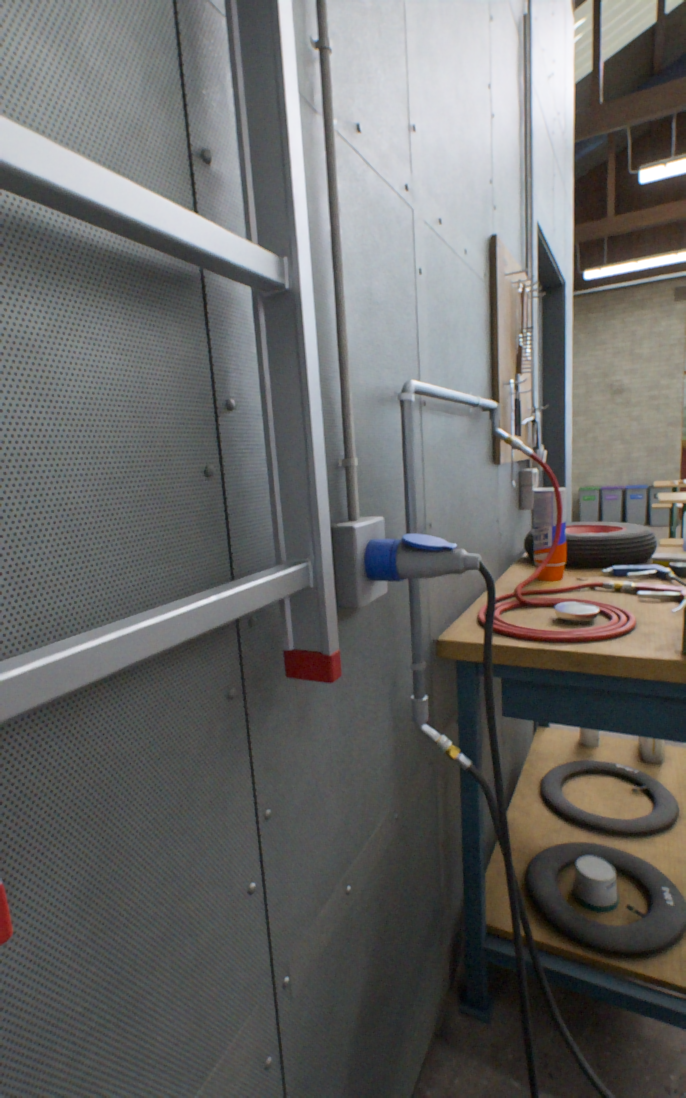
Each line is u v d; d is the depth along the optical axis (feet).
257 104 1.768
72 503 1.355
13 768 1.239
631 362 27.172
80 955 1.402
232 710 1.913
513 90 5.703
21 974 1.266
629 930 3.932
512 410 5.259
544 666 3.393
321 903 2.498
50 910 1.326
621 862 4.584
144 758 1.572
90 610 1.406
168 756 1.654
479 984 4.134
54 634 1.320
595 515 28.077
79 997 1.402
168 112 1.600
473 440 4.619
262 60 1.735
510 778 6.352
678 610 3.821
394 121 3.032
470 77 4.312
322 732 2.472
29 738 1.271
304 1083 2.399
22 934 1.266
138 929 1.566
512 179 5.753
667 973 3.684
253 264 1.665
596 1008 4.159
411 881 3.527
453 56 3.925
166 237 1.369
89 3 1.367
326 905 2.535
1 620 1.209
